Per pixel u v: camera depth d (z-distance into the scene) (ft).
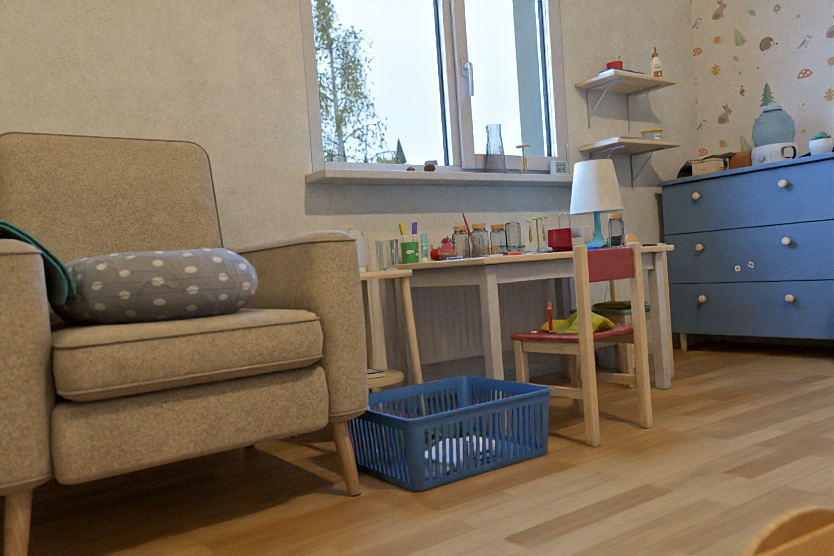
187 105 7.037
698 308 10.766
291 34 7.720
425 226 8.710
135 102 6.752
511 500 4.755
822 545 2.645
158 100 6.876
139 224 6.002
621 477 5.086
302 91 7.778
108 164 5.969
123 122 6.684
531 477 5.225
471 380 6.679
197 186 6.370
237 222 7.302
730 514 4.264
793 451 5.458
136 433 4.089
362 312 5.075
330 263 4.905
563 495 4.785
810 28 10.542
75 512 5.233
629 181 11.042
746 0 11.297
